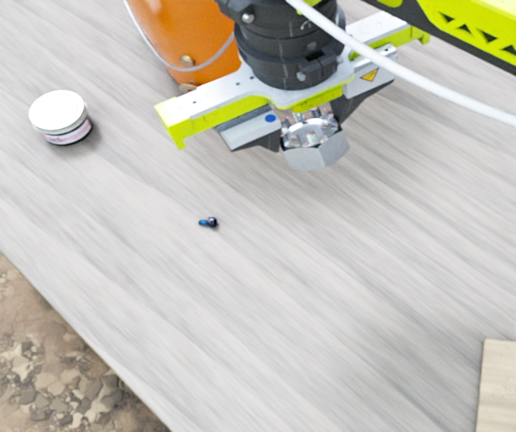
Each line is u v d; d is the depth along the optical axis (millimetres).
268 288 772
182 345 751
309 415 698
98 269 810
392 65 363
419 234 784
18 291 1628
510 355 695
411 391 698
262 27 464
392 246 780
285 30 462
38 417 1471
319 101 529
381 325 736
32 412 1478
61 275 811
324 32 476
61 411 1471
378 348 724
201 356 742
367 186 823
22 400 1494
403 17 344
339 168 840
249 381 722
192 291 781
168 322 766
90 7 1034
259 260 791
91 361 1520
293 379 718
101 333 769
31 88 966
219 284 782
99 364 1514
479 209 791
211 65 844
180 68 821
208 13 760
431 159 831
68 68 977
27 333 1572
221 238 811
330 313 749
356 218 803
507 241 767
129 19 1011
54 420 1463
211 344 747
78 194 866
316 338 737
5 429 1466
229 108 532
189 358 742
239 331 751
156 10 778
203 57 832
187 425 707
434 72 897
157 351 750
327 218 808
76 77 966
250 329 751
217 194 842
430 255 769
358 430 685
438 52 913
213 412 710
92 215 848
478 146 833
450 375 701
